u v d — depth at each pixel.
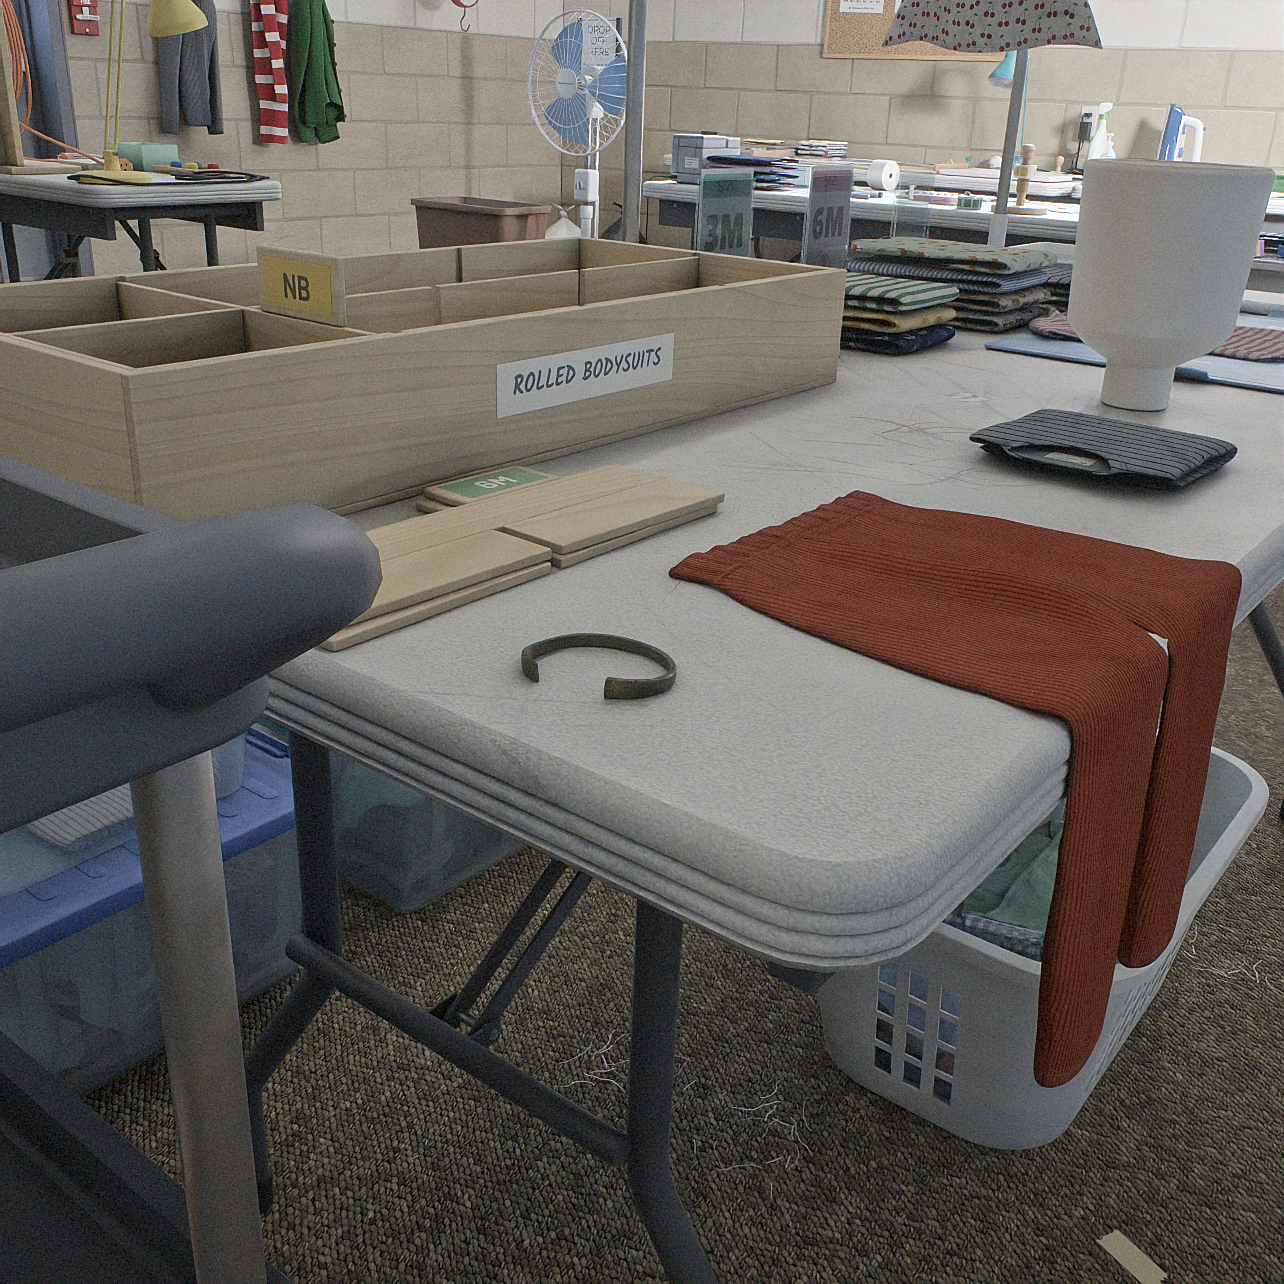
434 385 0.784
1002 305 1.446
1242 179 0.995
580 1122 0.805
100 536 0.429
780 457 0.919
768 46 5.988
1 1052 0.660
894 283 1.349
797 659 0.587
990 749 0.512
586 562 0.697
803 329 1.105
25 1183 0.628
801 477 0.872
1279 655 1.881
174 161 3.318
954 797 0.475
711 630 0.615
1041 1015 0.620
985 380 1.211
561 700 0.538
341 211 5.885
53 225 3.072
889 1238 1.200
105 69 4.862
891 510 0.788
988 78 4.975
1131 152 5.150
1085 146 5.251
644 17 1.275
